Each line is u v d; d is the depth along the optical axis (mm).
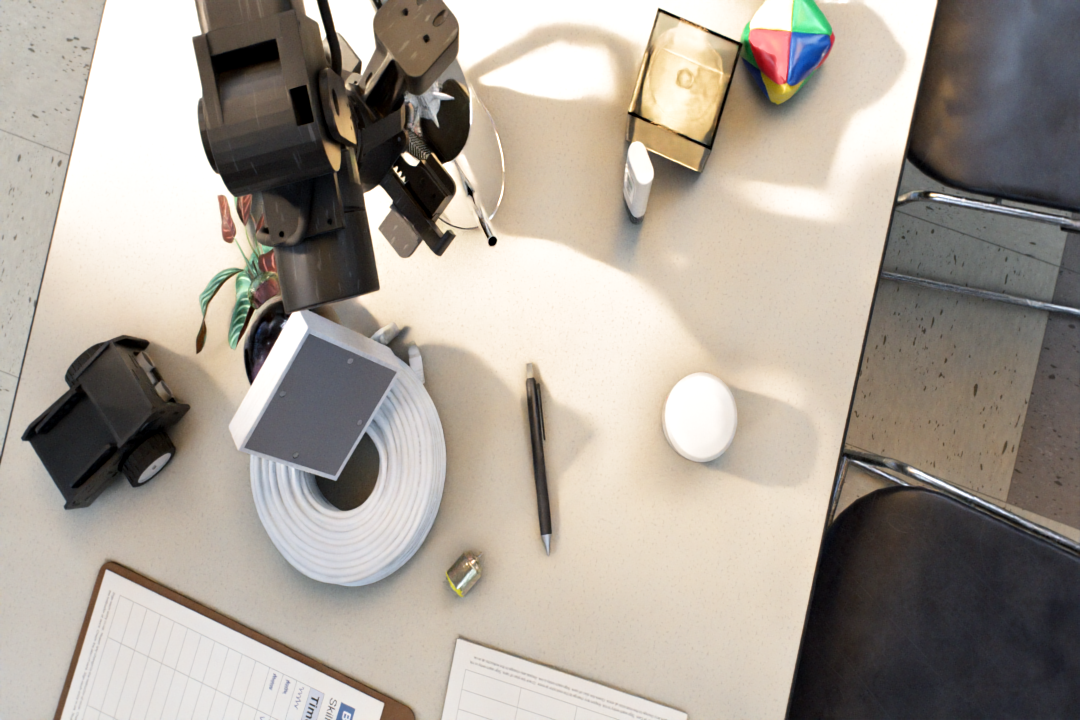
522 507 979
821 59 931
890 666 1243
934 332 1692
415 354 979
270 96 582
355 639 984
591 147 988
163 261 1008
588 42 992
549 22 994
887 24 976
